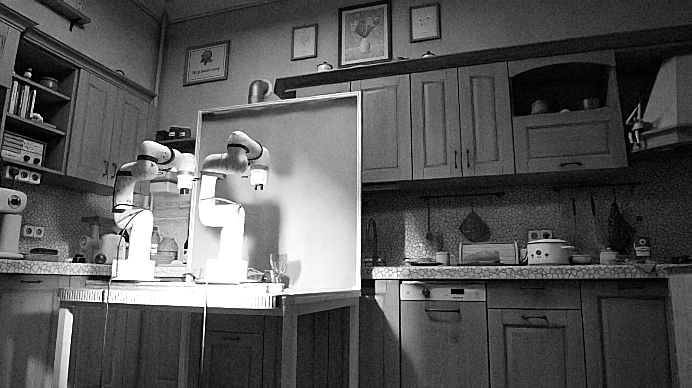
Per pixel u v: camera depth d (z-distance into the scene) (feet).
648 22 9.099
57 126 8.884
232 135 5.497
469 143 8.661
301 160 8.072
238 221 5.284
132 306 5.286
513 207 9.255
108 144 9.690
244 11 12.402
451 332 7.377
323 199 7.801
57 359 5.470
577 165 7.987
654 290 6.573
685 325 5.146
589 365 6.661
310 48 11.479
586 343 6.728
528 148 8.320
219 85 12.195
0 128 7.270
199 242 8.374
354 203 7.638
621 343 6.587
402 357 7.545
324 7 11.610
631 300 6.659
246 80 11.946
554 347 6.860
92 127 9.301
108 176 9.653
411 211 9.897
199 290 5.072
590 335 6.731
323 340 8.004
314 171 7.963
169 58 12.944
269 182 8.181
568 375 6.738
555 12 9.740
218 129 8.716
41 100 8.880
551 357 6.847
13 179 7.734
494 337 7.149
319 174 7.916
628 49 8.072
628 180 8.672
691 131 7.161
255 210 8.162
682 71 7.788
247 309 4.854
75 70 9.019
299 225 7.862
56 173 8.502
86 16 10.170
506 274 7.149
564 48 8.361
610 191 8.739
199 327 8.821
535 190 9.178
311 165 8.007
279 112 8.392
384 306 7.812
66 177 8.839
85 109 9.158
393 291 7.781
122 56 11.655
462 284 7.458
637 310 6.600
